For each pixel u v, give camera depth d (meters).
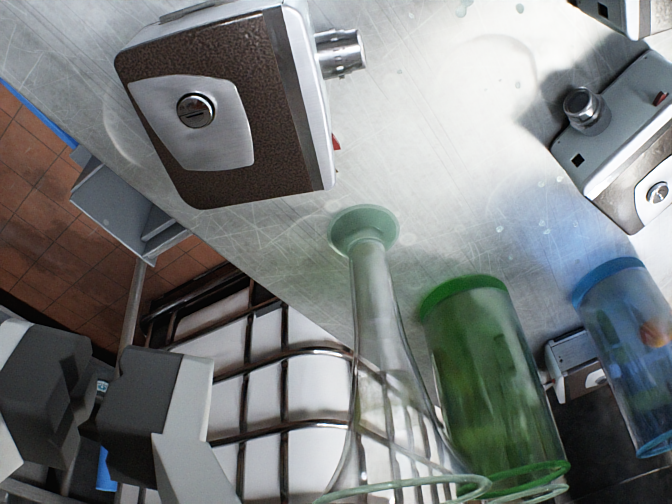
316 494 0.881
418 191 0.335
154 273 1.676
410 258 0.391
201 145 0.233
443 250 0.386
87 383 0.064
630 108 0.242
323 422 0.972
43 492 1.286
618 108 0.251
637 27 0.182
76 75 0.248
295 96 0.213
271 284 0.408
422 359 0.531
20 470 1.287
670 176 0.259
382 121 0.289
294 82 0.208
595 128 0.257
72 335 0.060
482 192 0.338
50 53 0.234
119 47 0.238
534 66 0.259
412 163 0.316
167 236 0.758
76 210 1.416
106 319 1.902
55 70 0.243
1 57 0.230
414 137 0.299
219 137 0.229
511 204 0.349
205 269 1.670
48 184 1.324
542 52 0.252
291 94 0.213
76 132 0.278
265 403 1.111
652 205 0.280
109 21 0.225
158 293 1.769
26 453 0.053
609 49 0.247
